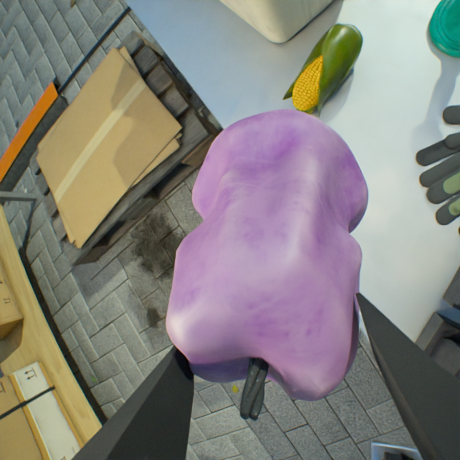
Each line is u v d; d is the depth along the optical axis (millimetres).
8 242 1200
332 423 889
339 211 120
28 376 1048
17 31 1537
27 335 1169
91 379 1317
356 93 376
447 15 318
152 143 926
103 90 1013
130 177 962
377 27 359
